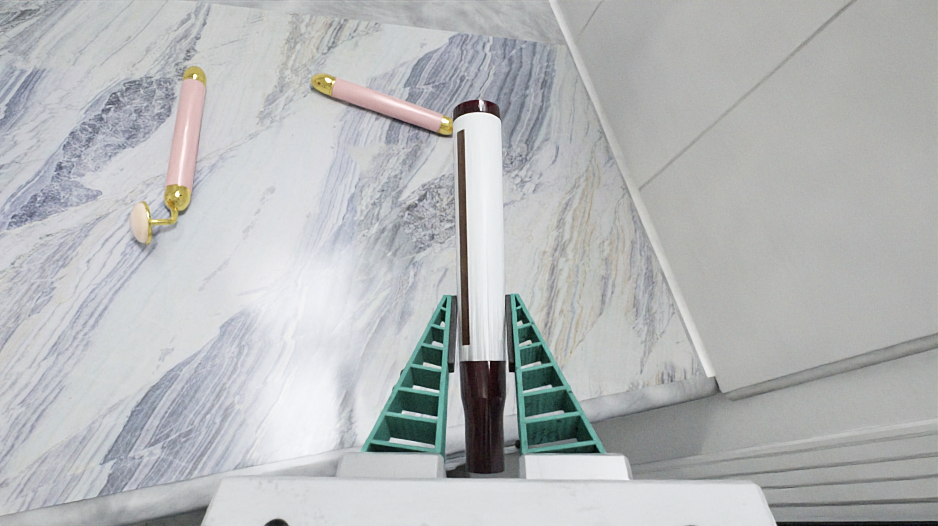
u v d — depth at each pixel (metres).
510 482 0.106
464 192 0.187
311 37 0.467
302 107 0.428
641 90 0.497
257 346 0.330
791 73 0.361
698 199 0.443
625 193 0.508
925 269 0.296
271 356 0.330
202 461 0.292
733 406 0.433
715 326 0.434
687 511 0.099
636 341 0.430
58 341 0.295
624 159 0.526
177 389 0.304
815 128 0.348
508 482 0.106
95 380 0.292
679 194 0.462
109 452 0.279
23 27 0.378
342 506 0.104
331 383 0.334
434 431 0.146
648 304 0.452
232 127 0.397
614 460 0.128
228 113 0.402
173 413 0.298
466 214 0.185
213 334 0.324
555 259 0.441
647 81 0.489
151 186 0.355
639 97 0.501
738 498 0.100
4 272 0.302
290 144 0.407
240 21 0.448
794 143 0.362
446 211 0.427
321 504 0.105
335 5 0.499
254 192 0.378
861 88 0.321
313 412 0.323
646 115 0.493
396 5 0.528
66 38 0.386
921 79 0.292
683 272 0.463
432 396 0.151
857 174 0.326
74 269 0.315
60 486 0.266
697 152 0.441
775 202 0.378
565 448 0.134
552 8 0.618
